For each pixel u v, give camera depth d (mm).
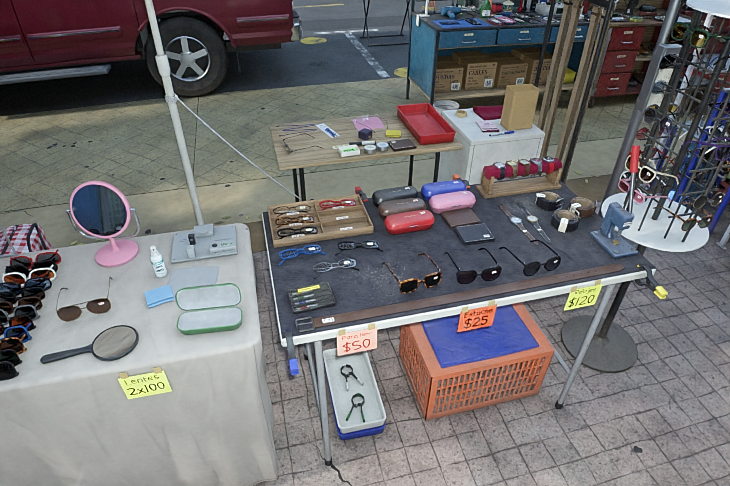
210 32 4265
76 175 3402
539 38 3855
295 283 1390
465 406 1898
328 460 1718
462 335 1860
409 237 1566
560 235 1580
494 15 3947
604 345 2148
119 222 1400
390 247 1524
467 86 4128
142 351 1186
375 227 1609
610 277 1421
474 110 2585
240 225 1613
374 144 2231
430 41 3803
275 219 1594
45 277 1343
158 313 1289
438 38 3670
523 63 4134
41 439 1233
